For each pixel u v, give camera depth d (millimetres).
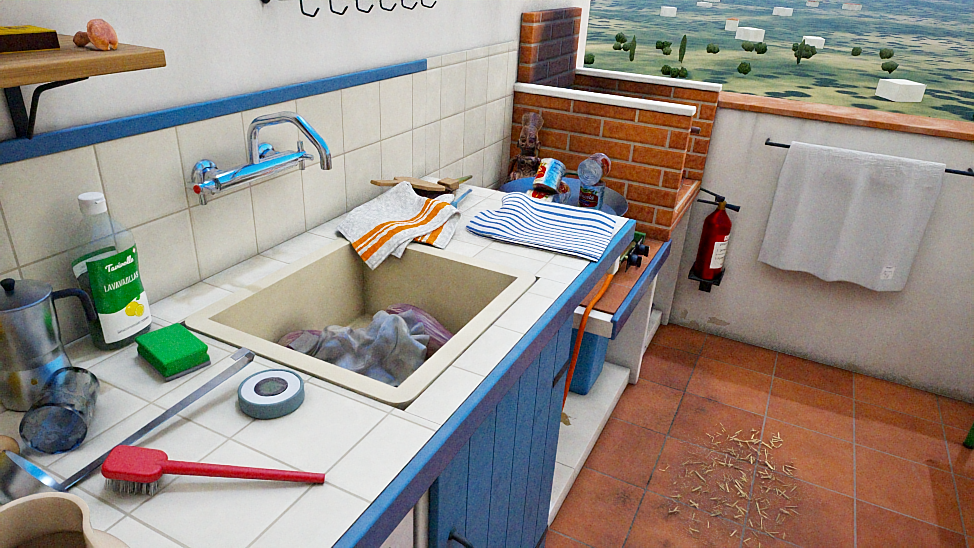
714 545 1875
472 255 1423
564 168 2010
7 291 848
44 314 860
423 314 1367
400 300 1497
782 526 1952
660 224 2271
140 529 721
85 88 978
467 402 953
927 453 2286
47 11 905
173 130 1117
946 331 2517
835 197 2448
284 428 883
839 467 2199
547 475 1509
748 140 2580
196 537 715
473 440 1006
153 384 956
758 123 2540
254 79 1265
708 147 2648
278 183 1376
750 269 2770
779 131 2517
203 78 1160
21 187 919
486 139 2223
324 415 912
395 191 1555
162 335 1011
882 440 2338
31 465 759
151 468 754
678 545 1868
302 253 1389
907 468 2211
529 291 1283
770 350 2856
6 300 834
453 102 1959
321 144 1135
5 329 832
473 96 2063
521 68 2327
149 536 713
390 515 781
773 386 2609
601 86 2722
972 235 2359
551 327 1206
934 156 2320
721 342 2896
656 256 2165
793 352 2821
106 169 1026
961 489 2133
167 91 1102
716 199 2636
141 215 1102
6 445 778
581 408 2304
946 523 1995
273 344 1057
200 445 845
